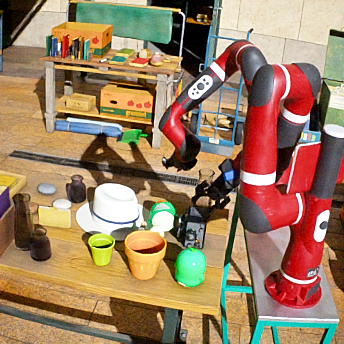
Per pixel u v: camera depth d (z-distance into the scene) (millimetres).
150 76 4133
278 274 1615
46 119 4461
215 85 1825
